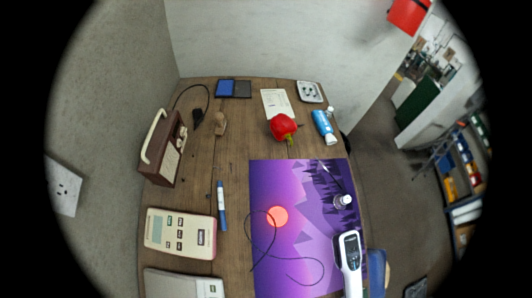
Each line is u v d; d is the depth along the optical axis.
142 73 0.364
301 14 0.471
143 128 0.411
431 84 1.155
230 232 0.359
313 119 0.587
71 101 0.129
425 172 1.477
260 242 0.353
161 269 0.268
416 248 0.946
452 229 0.936
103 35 0.164
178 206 0.370
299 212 0.405
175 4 0.372
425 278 0.709
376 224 1.098
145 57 0.359
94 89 0.186
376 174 1.368
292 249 0.351
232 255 0.328
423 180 1.404
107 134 0.245
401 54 0.564
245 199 0.410
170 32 0.467
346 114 1.011
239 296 0.270
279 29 0.530
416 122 1.298
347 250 0.307
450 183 1.270
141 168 0.294
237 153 0.477
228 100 0.586
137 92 0.357
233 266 0.313
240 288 0.283
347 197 0.387
